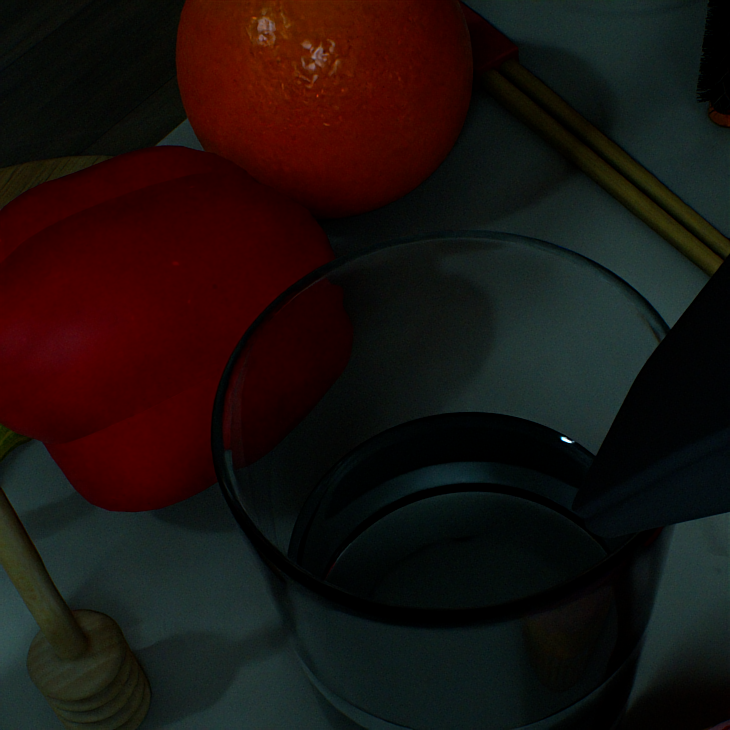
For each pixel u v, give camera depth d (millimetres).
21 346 262
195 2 330
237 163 339
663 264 356
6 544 233
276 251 287
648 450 71
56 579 312
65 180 299
